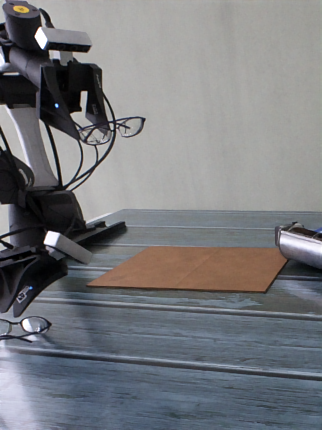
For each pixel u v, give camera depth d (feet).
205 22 4.810
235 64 4.940
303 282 3.358
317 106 4.972
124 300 3.188
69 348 2.602
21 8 2.686
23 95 3.626
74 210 2.858
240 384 2.215
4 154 2.565
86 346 2.615
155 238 4.549
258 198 5.586
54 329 2.826
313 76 4.843
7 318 2.996
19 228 2.763
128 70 5.192
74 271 3.766
